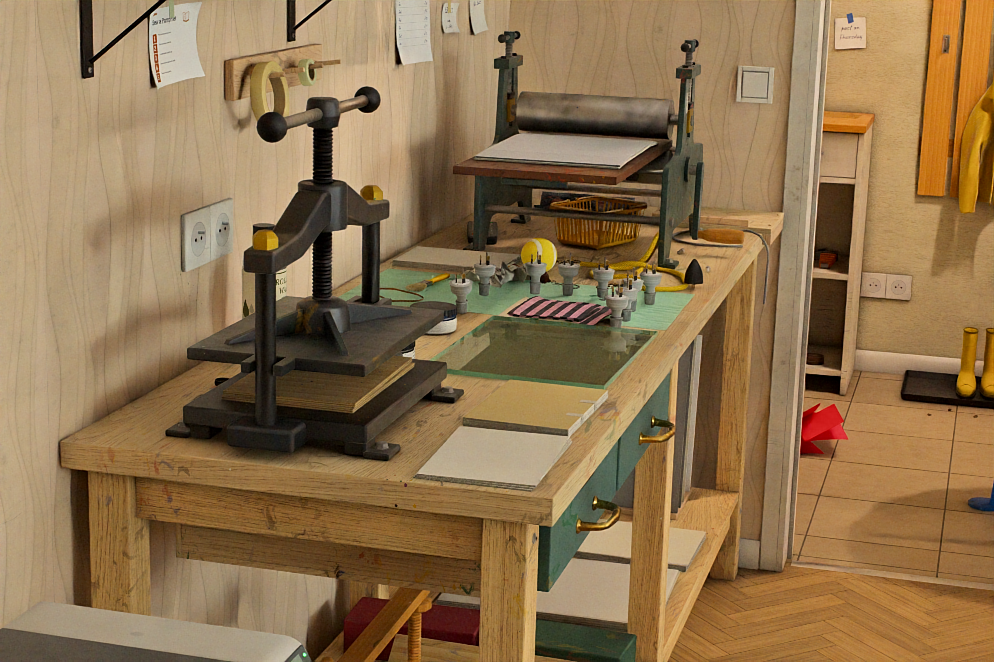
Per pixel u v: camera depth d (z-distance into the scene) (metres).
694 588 3.598
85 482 2.367
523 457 2.244
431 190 3.717
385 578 2.317
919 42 5.889
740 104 4.078
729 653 3.812
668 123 3.569
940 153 5.931
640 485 3.145
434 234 3.740
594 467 2.331
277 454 2.251
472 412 2.414
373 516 2.227
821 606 4.082
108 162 2.349
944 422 5.573
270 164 2.876
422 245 3.619
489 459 2.232
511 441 2.309
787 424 4.200
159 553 2.606
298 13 2.933
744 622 3.979
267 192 2.874
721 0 4.038
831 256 5.910
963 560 4.395
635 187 4.187
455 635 3.152
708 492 4.159
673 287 3.250
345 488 2.185
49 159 2.201
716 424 4.259
